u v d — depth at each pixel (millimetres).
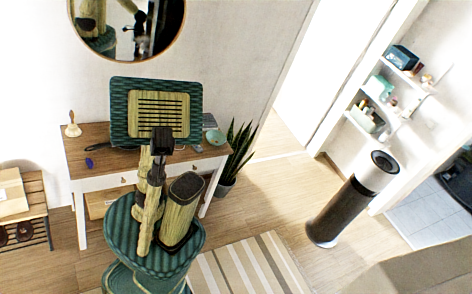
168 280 1257
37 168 1923
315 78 3309
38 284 1894
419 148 2668
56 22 1382
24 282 1880
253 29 1891
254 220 2701
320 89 3272
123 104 853
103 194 2042
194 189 1152
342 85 3058
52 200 2185
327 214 2562
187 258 1317
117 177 1730
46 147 1840
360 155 3190
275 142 3523
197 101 938
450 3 2323
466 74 2299
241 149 2300
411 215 3363
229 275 2289
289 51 2165
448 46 2373
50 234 1919
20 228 1915
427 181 3899
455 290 199
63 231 2154
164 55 1747
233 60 1999
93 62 1591
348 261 2698
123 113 855
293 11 1927
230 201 2765
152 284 1453
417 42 2560
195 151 1928
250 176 3046
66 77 1585
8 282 1856
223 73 2041
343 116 3157
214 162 2052
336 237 2815
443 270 225
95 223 2026
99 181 1688
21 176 1853
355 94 2950
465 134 2491
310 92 3399
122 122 857
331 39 3060
